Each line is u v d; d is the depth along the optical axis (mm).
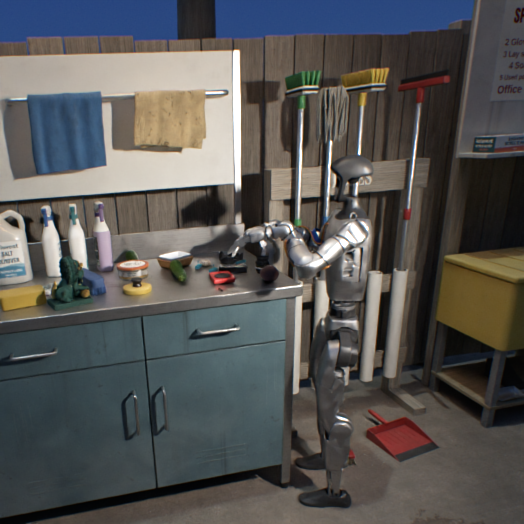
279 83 2238
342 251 1528
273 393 1867
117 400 1731
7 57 1829
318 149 2385
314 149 2381
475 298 2326
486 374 2627
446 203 2472
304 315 2690
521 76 2249
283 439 1977
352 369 2595
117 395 1724
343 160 1588
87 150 1893
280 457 1983
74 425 1728
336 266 1662
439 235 2703
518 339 2214
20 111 1899
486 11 2111
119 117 1984
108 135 1998
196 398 1799
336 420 1827
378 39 2266
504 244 2818
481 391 2493
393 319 2476
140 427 1790
